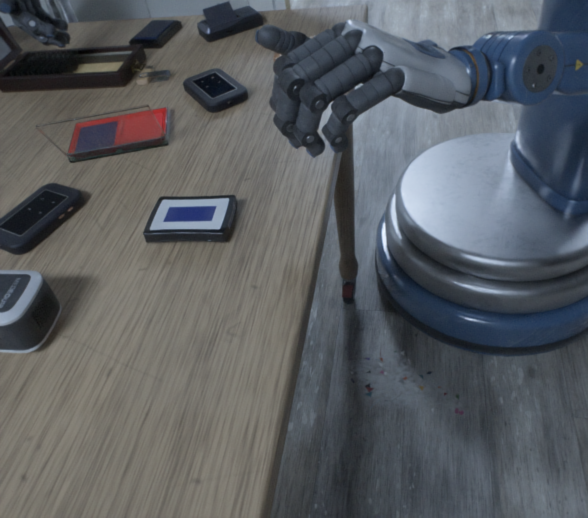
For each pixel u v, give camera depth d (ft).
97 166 2.364
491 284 3.903
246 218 1.980
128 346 1.627
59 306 1.719
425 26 8.735
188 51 3.108
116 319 1.711
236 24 3.156
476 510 3.506
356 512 3.594
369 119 6.989
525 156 4.279
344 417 4.088
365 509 3.600
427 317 4.300
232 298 1.709
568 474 3.588
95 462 1.374
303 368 4.444
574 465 3.624
